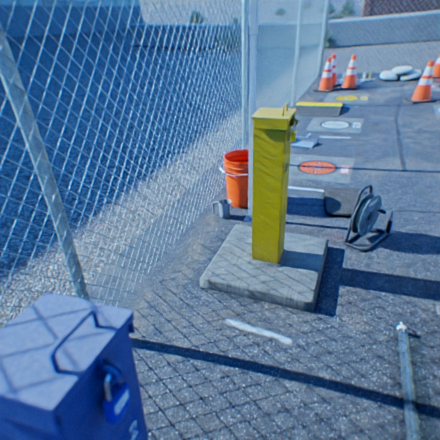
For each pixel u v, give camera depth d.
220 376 1.514
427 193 2.855
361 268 2.091
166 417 1.383
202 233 2.462
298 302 1.798
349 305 1.841
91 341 0.559
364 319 1.762
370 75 6.483
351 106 5.208
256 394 1.444
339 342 1.648
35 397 0.489
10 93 1.171
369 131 4.221
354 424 1.350
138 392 0.694
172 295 1.937
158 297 1.928
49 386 0.501
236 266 2.019
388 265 2.110
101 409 0.590
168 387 1.483
